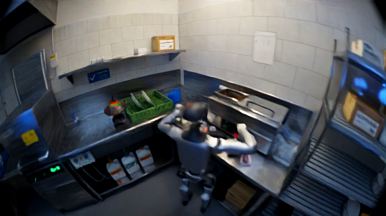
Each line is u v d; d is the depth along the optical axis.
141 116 1.345
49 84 0.860
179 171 0.977
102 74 1.369
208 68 1.641
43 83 0.791
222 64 1.449
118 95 1.598
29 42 0.477
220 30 1.295
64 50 0.916
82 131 1.067
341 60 0.458
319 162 0.557
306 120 0.853
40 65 0.697
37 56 0.626
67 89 1.100
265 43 0.974
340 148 0.586
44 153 0.556
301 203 0.604
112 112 1.074
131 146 1.920
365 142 0.199
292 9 0.646
